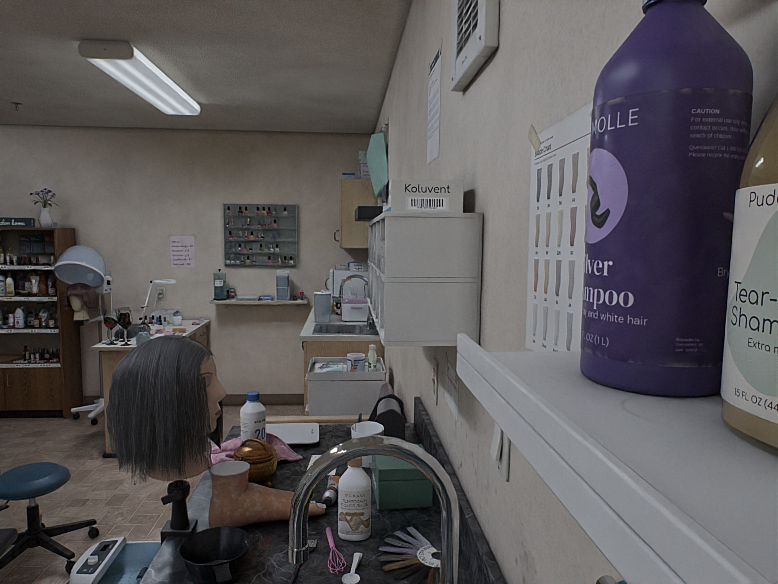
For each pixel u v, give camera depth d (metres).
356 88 3.335
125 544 2.439
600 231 0.316
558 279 0.639
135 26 2.381
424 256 0.986
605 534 0.178
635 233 0.298
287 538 1.117
